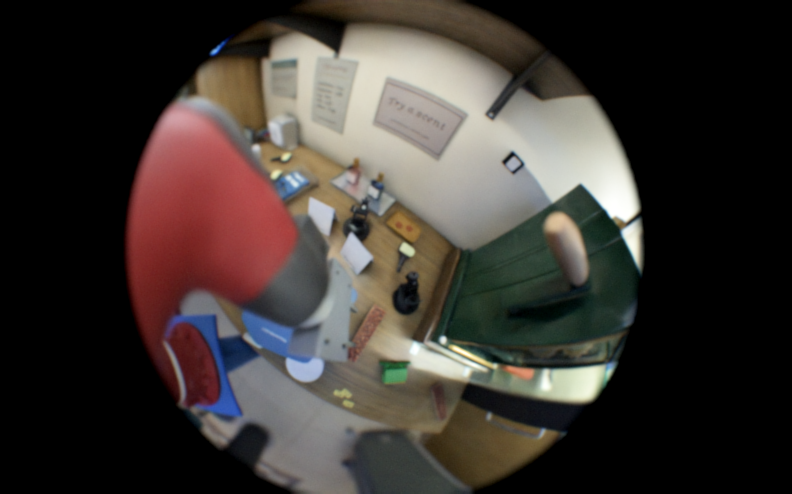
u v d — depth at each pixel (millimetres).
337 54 149
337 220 355
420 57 124
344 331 154
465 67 109
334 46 125
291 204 333
